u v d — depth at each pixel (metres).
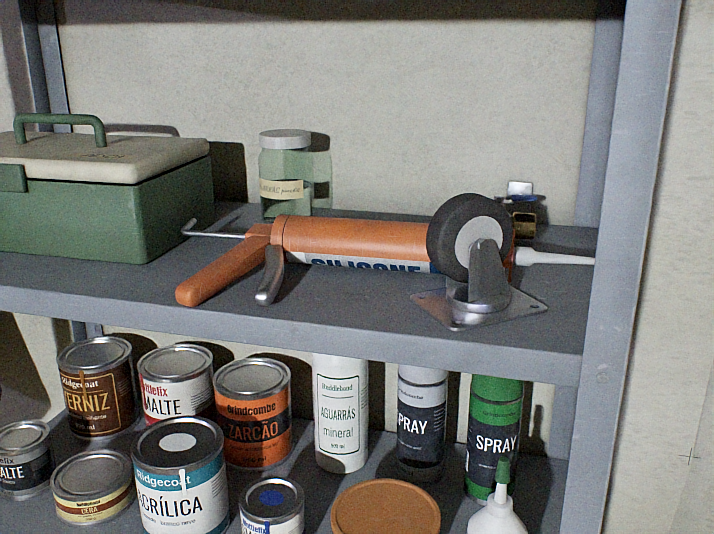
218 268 0.619
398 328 0.553
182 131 0.934
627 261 0.468
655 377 0.785
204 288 0.598
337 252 0.656
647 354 0.778
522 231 0.749
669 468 0.819
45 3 0.920
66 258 0.721
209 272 0.613
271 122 0.892
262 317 0.575
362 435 0.895
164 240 0.727
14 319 1.147
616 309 0.482
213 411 0.979
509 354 0.521
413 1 0.790
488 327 0.553
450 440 0.982
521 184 0.823
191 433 0.793
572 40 0.756
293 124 0.884
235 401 0.876
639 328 0.770
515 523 0.668
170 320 0.603
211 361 0.959
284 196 0.801
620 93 0.433
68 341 1.129
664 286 0.746
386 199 0.883
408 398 0.843
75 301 0.627
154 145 0.761
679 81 0.673
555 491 0.869
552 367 0.514
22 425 0.888
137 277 0.666
